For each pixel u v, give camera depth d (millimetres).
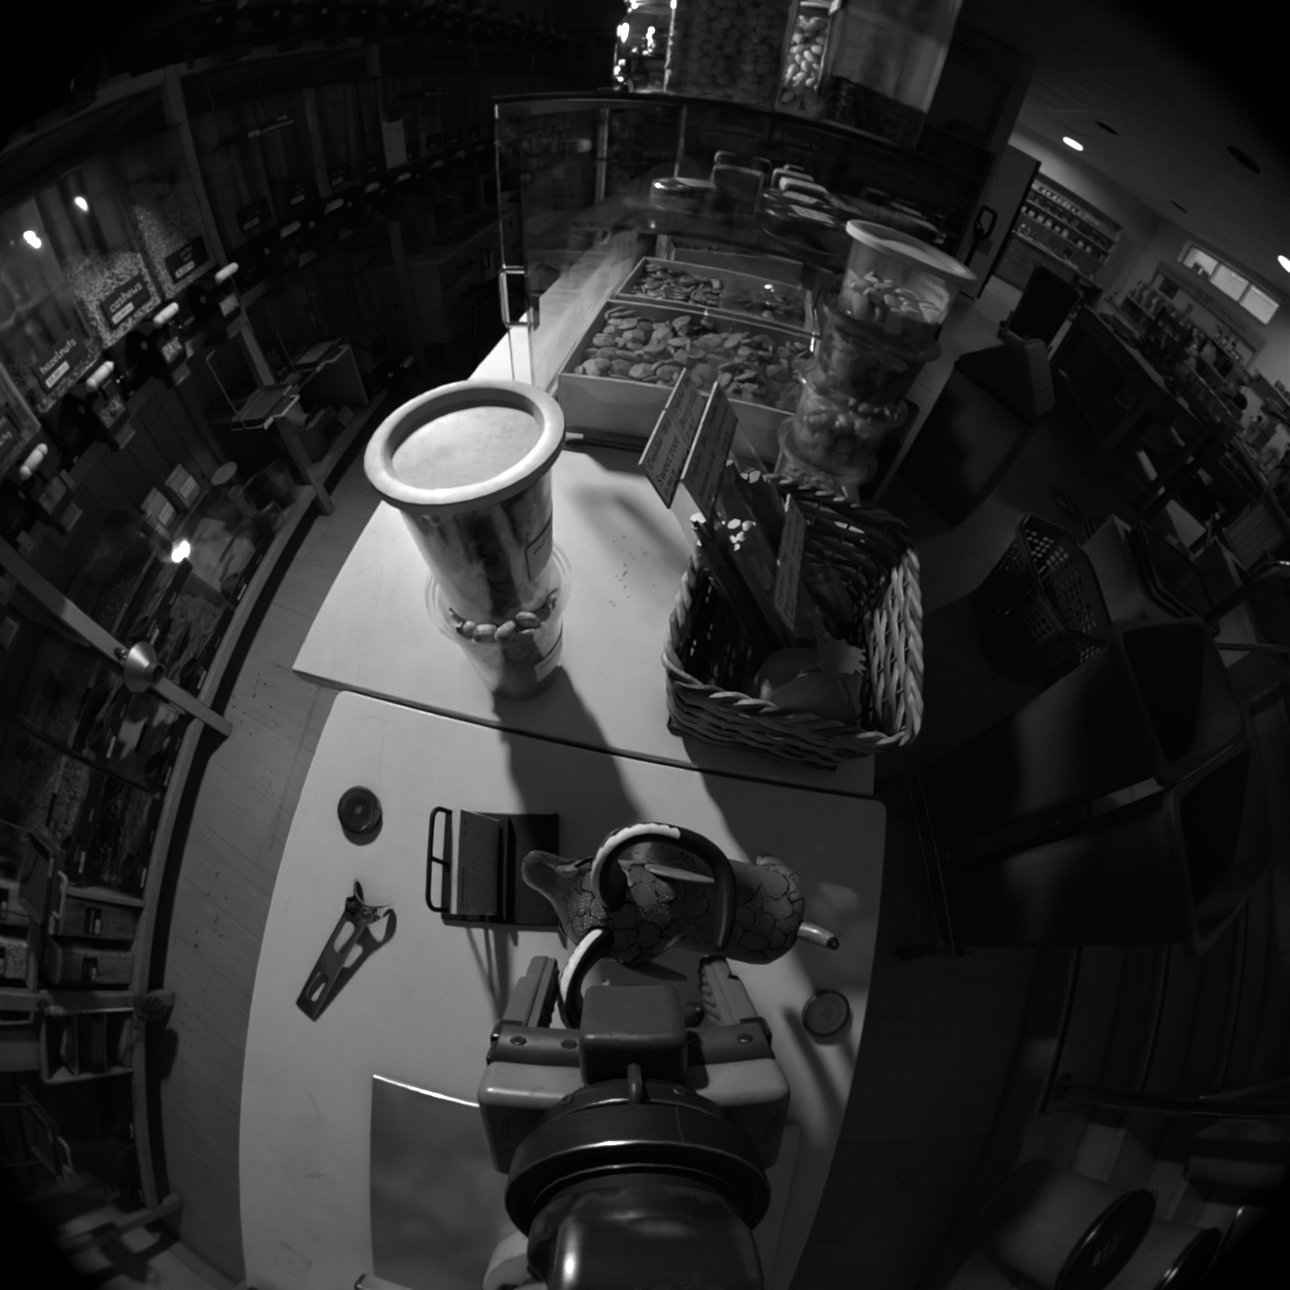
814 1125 315
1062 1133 665
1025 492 2088
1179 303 2877
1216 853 543
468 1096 311
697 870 267
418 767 443
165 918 921
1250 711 966
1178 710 696
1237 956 580
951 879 1015
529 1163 64
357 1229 211
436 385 2006
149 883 828
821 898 419
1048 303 2723
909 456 1851
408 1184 249
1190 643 653
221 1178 550
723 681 503
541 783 449
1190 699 662
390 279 1580
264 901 1022
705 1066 103
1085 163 2695
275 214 747
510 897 397
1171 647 691
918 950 1049
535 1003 147
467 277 1797
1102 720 590
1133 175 1863
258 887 1035
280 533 1358
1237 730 505
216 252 647
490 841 403
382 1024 331
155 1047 711
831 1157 297
